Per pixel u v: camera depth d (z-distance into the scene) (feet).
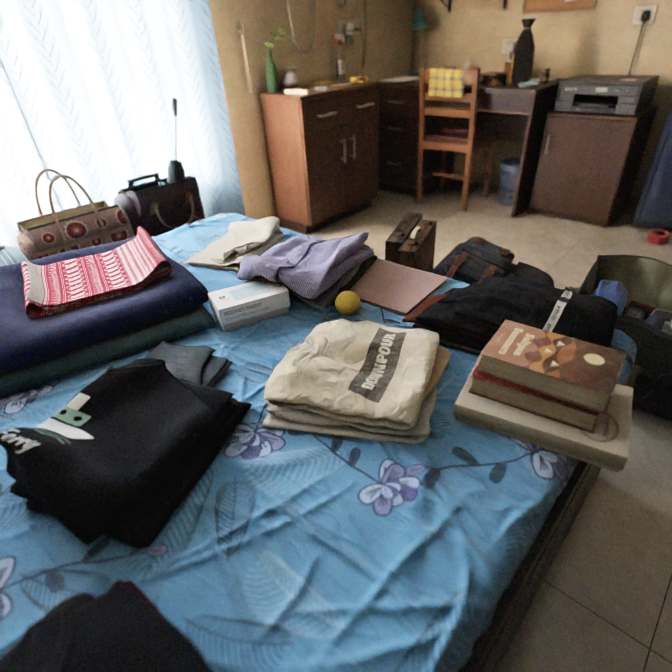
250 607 2.023
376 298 4.120
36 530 2.387
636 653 3.276
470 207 10.847
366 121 9.829
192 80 7.641
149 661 1.579
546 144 9.417
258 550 2.230
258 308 3.861
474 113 9.469
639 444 4.801
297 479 2.575
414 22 10.905
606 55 9.400
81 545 2.308
